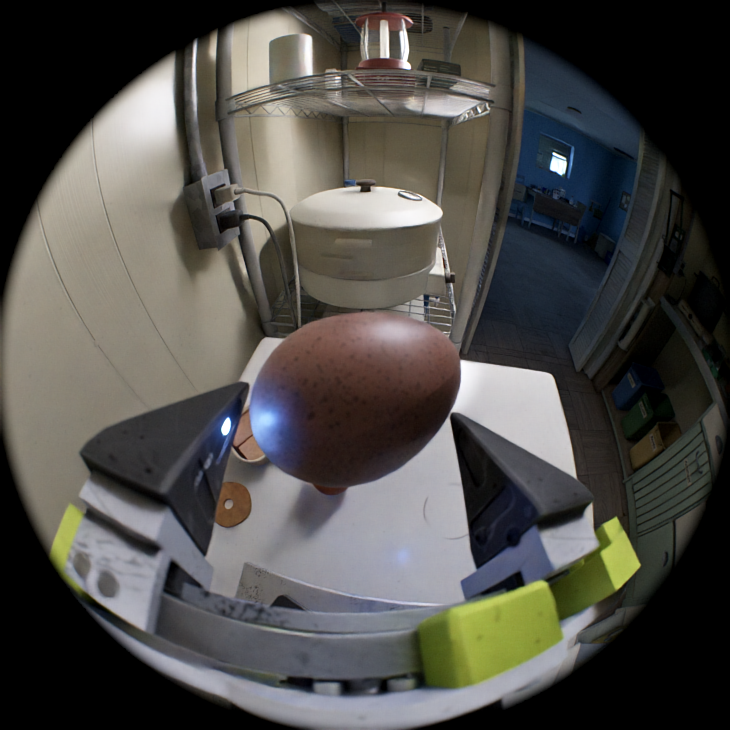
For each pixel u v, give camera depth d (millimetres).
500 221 979
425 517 222
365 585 180
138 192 170
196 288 330
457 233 1047
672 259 556
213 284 368
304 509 228
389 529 216
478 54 364
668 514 451
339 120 705
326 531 214
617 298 1053
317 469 70
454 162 804
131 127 103
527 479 59
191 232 287
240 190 264
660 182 385
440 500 233
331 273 469
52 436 107
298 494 238
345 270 455
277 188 482
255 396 76
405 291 504
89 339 161
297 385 67
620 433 1112
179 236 266
